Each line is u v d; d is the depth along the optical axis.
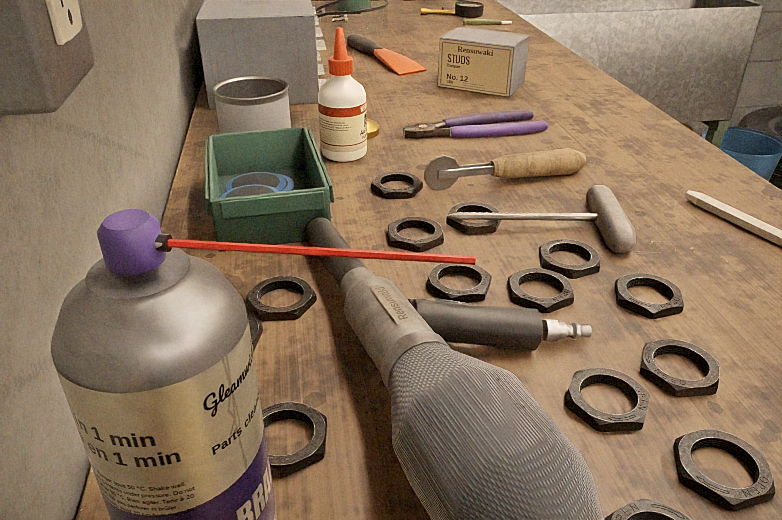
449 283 0.518
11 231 0.314
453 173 0.650
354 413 0.398
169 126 0.739
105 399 0.201
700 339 0.459
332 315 0.482
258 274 0.529
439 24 1.284
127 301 0.200
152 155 0.639
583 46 2.042
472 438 0.283
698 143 0.765
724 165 0.712
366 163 0.716
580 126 0.812
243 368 0.227
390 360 0.371
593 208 0.596
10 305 0.306
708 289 0.511
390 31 1.234
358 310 0.422
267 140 0.668
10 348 0.303
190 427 0.214
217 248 0.204
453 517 0.273
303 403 0.406
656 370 0.420
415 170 0.700
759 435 0.384
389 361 0.371
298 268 0.536
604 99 0.900
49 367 0.346
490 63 0.893
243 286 0.514
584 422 0.392
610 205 0.578
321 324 0.473
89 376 0.199
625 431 0.386
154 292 0.203
